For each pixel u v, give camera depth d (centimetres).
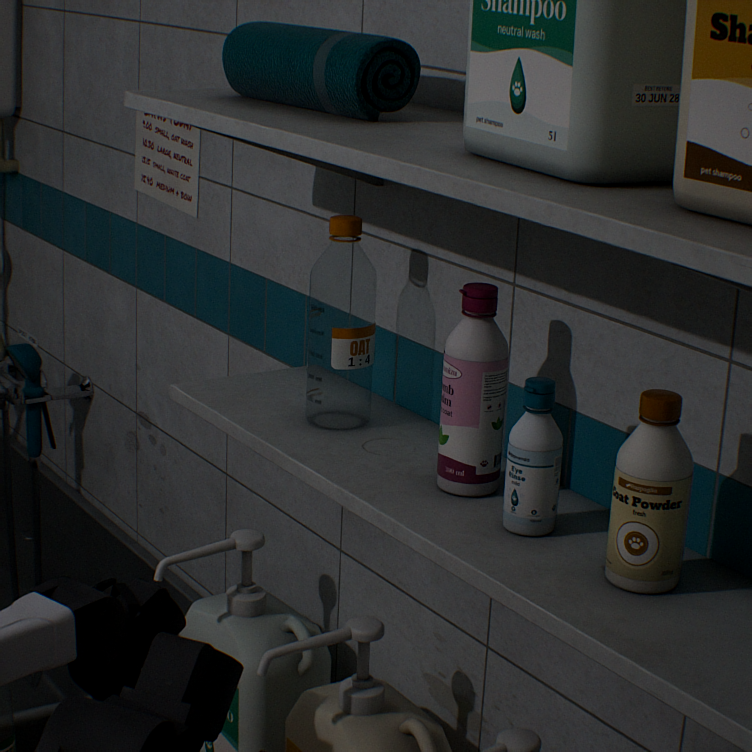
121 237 231.4
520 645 157.9
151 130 217.7
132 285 230.0
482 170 117.3
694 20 99.9
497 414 142.8
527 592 124.2
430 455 155.7
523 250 149.6
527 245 149.0
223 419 164.8
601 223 100.8
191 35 204.0
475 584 128.7
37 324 267.3
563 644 151.8
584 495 146.3
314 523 191.5
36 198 260.7
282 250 189.9
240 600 180.8
